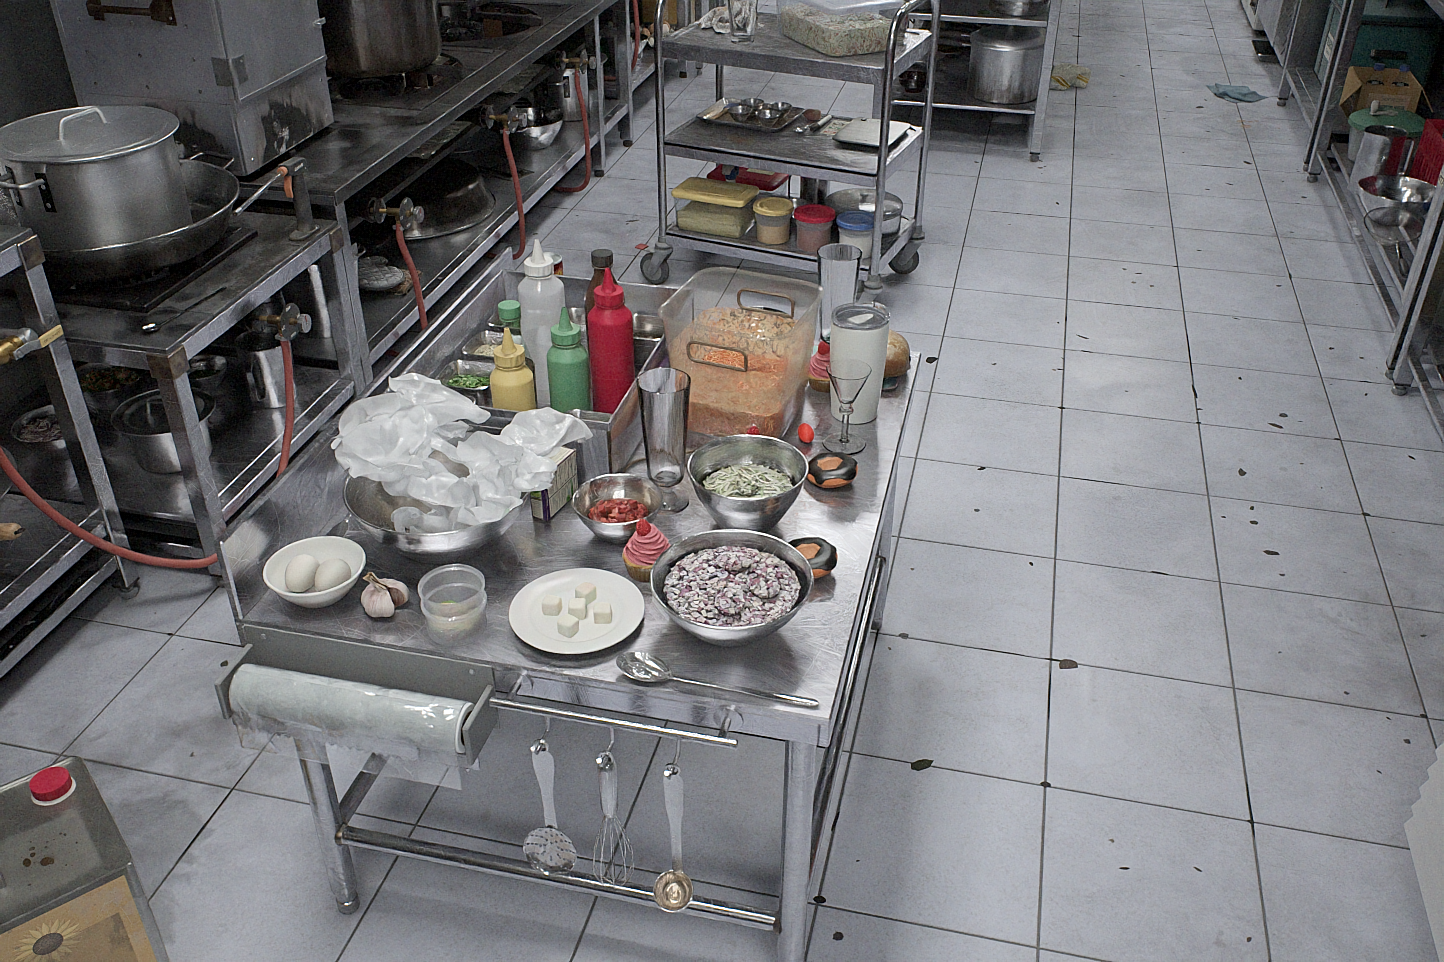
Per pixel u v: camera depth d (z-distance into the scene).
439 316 2.058
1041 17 4.621
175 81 2.793
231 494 2.598
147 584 2.625
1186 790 2.162
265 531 1.627
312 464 1.719
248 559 1.597
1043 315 3.702
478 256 3.677
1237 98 5.475
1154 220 4.323
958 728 2.284
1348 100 4.766
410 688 1.591
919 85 4.858
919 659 2.439
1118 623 2.532
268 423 2.835
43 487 2.616
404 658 1.565
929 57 3.569
